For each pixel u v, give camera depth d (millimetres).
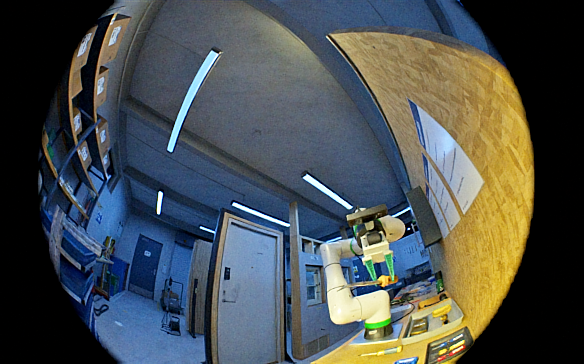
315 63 1300
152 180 2681
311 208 3269
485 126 63
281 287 1861
